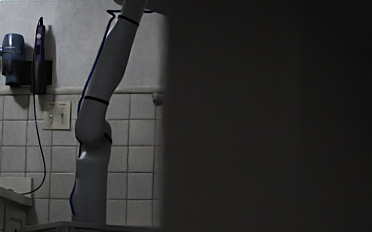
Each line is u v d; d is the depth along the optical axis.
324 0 0.319
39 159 3.767
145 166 3.683
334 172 0.313
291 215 0.314
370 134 0.312
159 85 3.701
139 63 3.729
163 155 0.342
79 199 2.620
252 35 0.334
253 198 0.328
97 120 2.621
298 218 0.314
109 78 2.630
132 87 3.717
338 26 0.317
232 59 0.334
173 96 0.343
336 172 0.313
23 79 3.809
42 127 3.778
